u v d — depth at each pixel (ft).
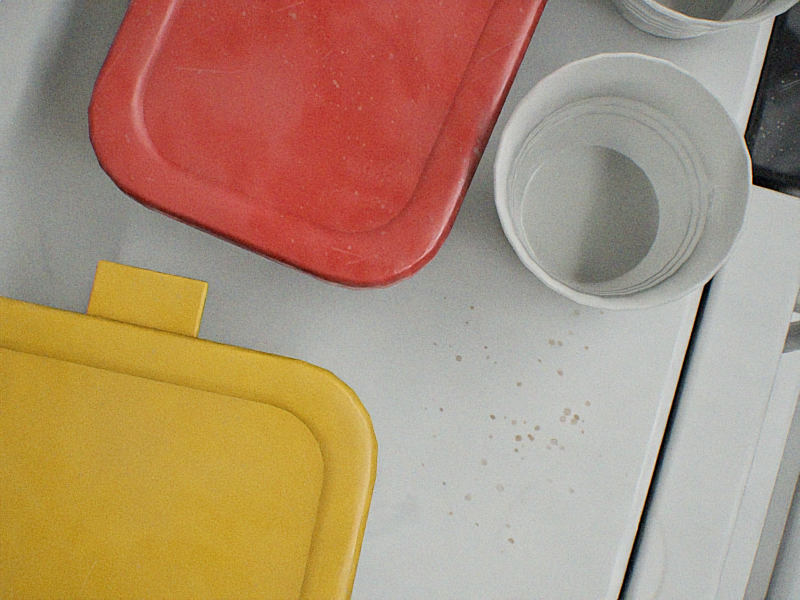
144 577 1.727
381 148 1.793
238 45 1.797
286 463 1.738
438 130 1.796
